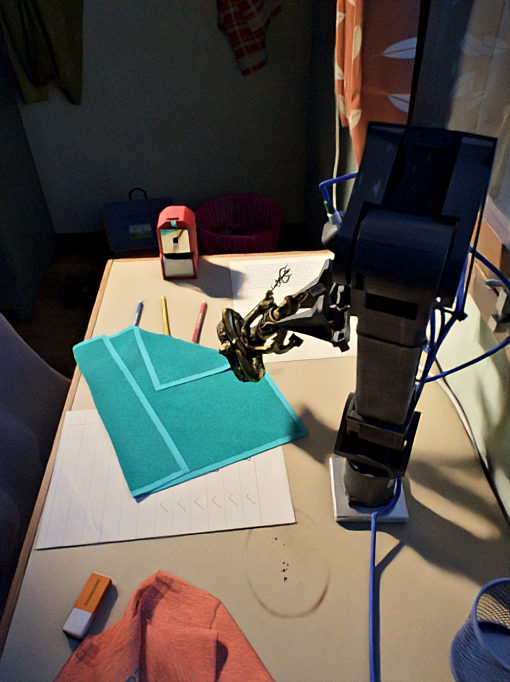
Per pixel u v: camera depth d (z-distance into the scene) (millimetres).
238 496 659
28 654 529
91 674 503
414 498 653
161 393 794
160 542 616
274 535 620
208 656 516
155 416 758
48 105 2092
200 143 2216
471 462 691
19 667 521
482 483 667
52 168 2253
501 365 643
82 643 531
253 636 537
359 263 367
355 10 752
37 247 2216
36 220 2219
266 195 2378
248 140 2217
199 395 788
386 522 629
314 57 1944
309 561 595
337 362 838
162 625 541
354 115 843
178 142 2209
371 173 374
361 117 841
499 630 534
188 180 2316
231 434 732
